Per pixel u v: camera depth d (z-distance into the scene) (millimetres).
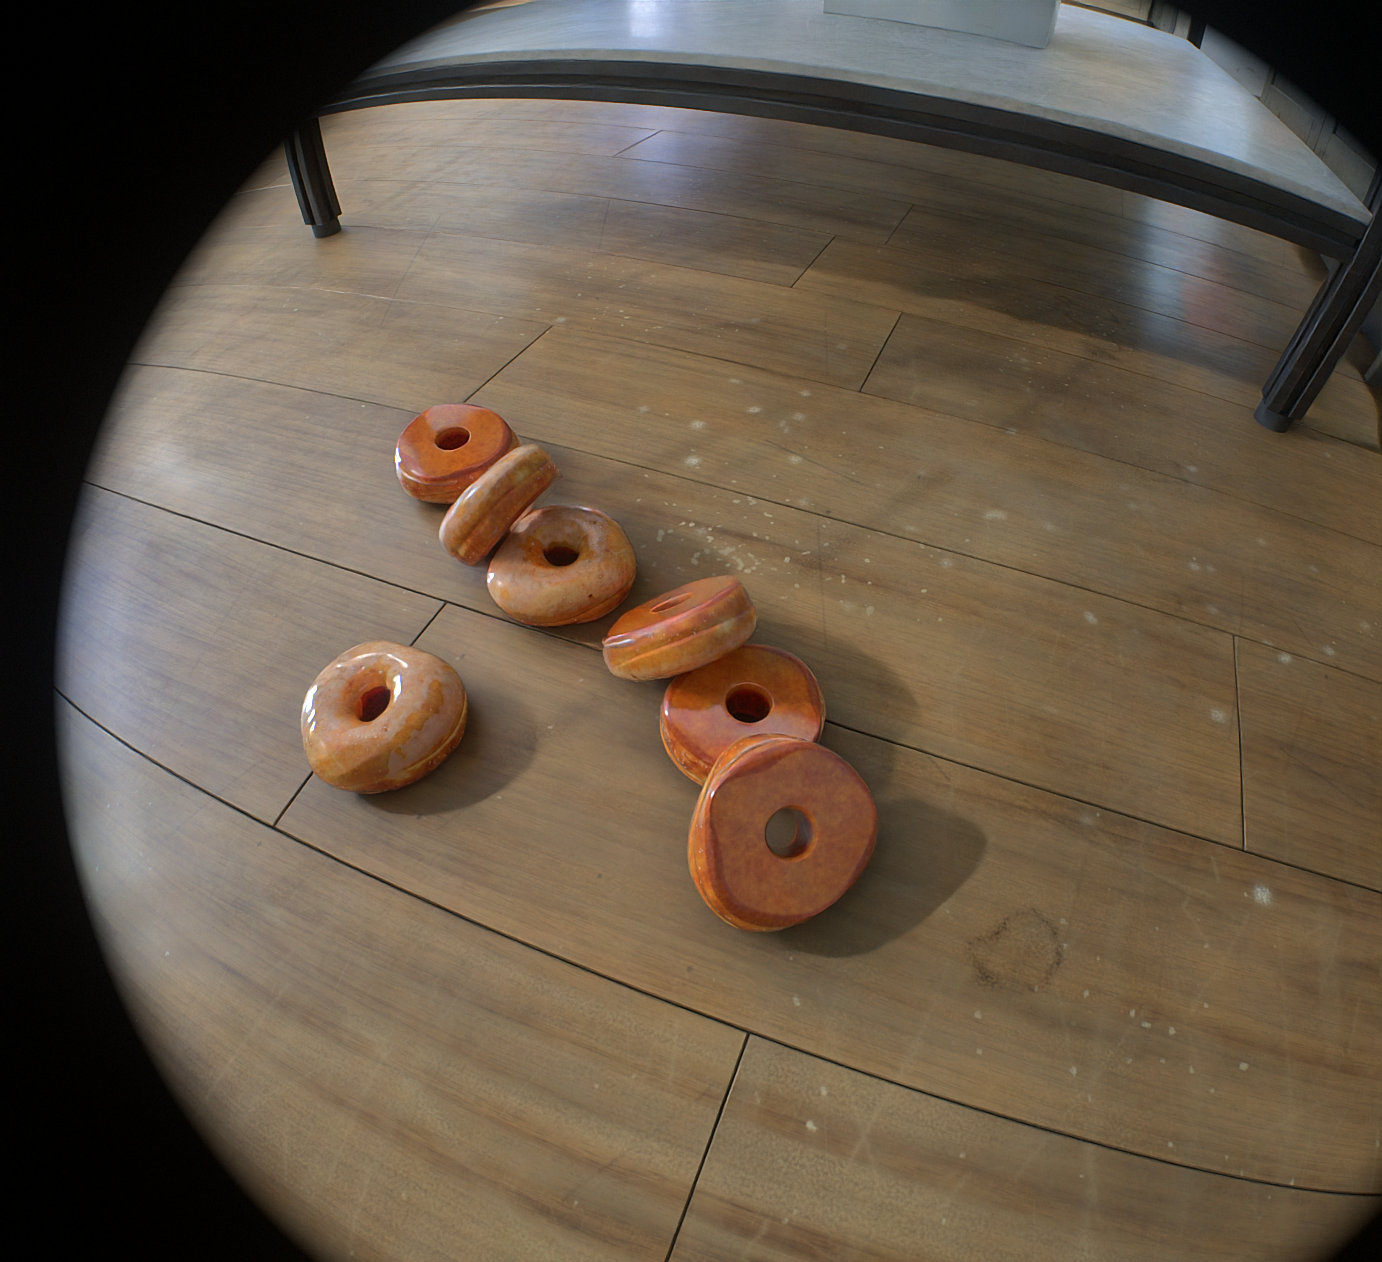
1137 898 362
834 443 572
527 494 404
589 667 422
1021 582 493
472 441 488
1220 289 861
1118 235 937
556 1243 254
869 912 348
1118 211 1007
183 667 397
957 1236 267
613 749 391
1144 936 350
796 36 612
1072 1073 309
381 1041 292
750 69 535
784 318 692
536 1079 291
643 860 355
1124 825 387
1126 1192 279
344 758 337
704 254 774
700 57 535
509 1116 281
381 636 424
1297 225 503
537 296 693
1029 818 385
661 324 669
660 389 601
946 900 355
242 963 302
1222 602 499
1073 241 899
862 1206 273
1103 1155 288
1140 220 993
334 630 424
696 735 356
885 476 551
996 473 565
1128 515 548
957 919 349
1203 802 399
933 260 810
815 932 340
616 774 382
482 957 319
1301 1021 326
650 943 331
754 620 372
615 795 374
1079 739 419
